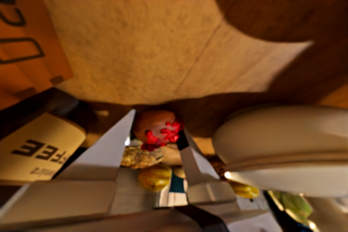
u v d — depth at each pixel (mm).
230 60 60
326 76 65
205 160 81
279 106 67
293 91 76
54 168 79
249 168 57
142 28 50
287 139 53
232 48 55
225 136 77
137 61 64
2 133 56
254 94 80
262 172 53
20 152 59
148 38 54
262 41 52
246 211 53
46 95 77
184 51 58
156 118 80
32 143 64
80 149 230
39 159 66
